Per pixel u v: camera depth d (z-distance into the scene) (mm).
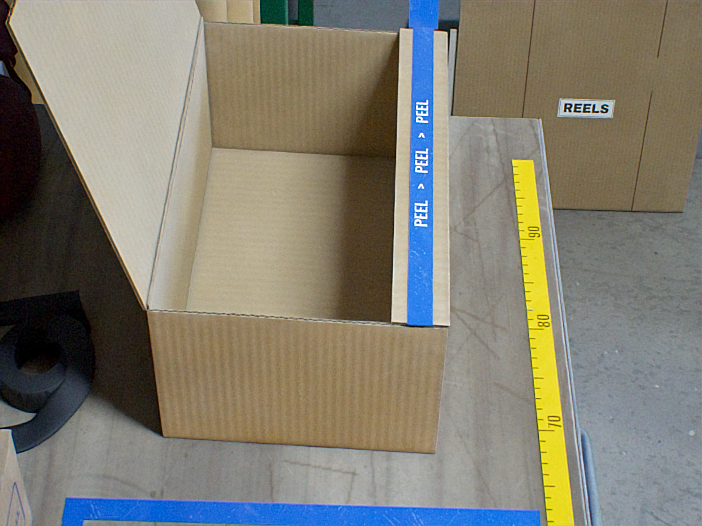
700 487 2126
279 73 1204
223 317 952
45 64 828
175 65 1083
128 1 992
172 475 1030
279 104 1228
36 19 823
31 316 1129
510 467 1042
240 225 1203
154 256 979
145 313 1136
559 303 1156
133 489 1021
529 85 2371
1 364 1064
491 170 1263
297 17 2416
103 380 1088
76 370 1061
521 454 1051
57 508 1008
